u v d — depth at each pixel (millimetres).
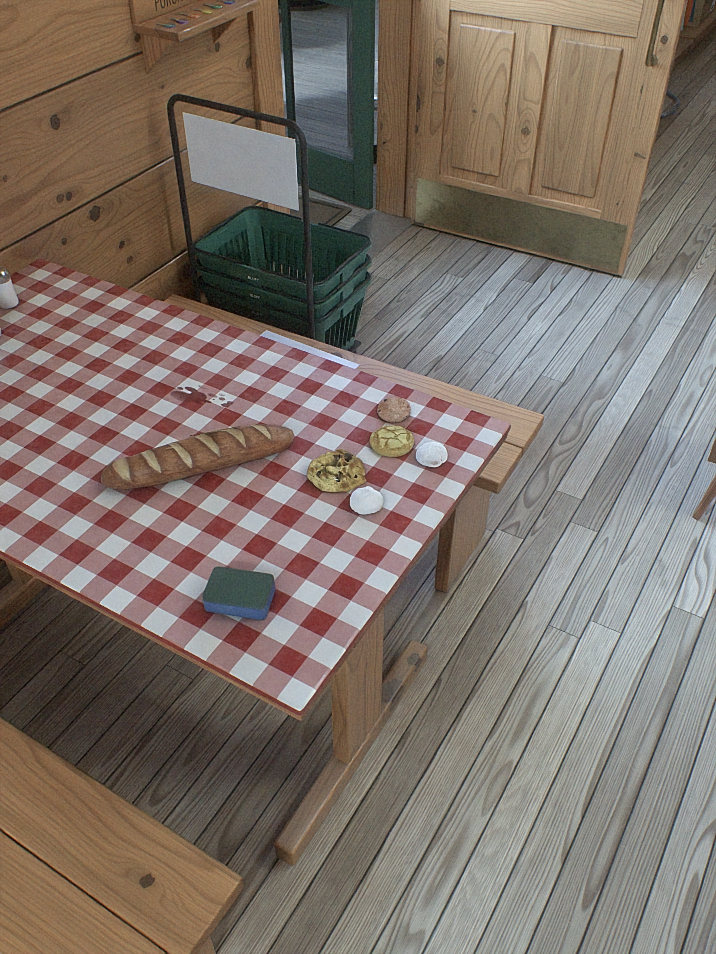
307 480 1501
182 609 1297
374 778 1893
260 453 1525
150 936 1238
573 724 1988
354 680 1676
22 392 1684
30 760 1436
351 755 1842
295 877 1740
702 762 1919
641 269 3474
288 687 1198
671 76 5085
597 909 1693
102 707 2024
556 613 2220
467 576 2311
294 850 1721
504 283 3398
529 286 3381
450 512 1476
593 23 2916
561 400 2860
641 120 3028
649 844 1786
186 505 1457
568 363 3010
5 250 1991
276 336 2337
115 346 1797
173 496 1473
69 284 1976
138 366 1745
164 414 1634
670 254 3561
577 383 2927
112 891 1283
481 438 1581
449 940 1653
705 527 2439
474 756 1931
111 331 1837
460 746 1949
